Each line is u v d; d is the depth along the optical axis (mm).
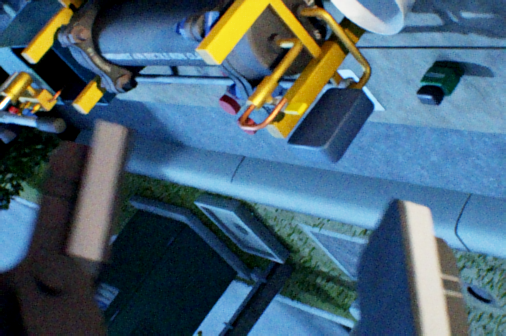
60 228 156
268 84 1259
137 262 5476
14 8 3218
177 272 5435
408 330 162
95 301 141
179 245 5425
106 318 5275
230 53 1367
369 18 1319
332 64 1365
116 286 5445
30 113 2342
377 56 1563
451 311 172
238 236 4994
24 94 2436
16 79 2343
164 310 5413
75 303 139
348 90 1338
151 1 1635
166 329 5432
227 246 5537
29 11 2379
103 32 1744
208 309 5577
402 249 175
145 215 5803
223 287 5619
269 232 4705
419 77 1532
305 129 1342
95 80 1923
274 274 4931
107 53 1765
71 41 1758
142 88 2485
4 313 140
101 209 157
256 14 1285
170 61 1596
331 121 1312
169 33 1530
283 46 1321
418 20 1394
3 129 2368
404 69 1542
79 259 148
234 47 1358
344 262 4381
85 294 141
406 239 176
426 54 1460
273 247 4730
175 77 1823
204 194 4869
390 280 177
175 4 1538
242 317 4853
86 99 1907
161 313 5404
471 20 1307
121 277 5478
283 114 1326
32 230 154
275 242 4732
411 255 173
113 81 1820
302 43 1292
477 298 3665
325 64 1358
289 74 1365
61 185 164
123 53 1708
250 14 1280
